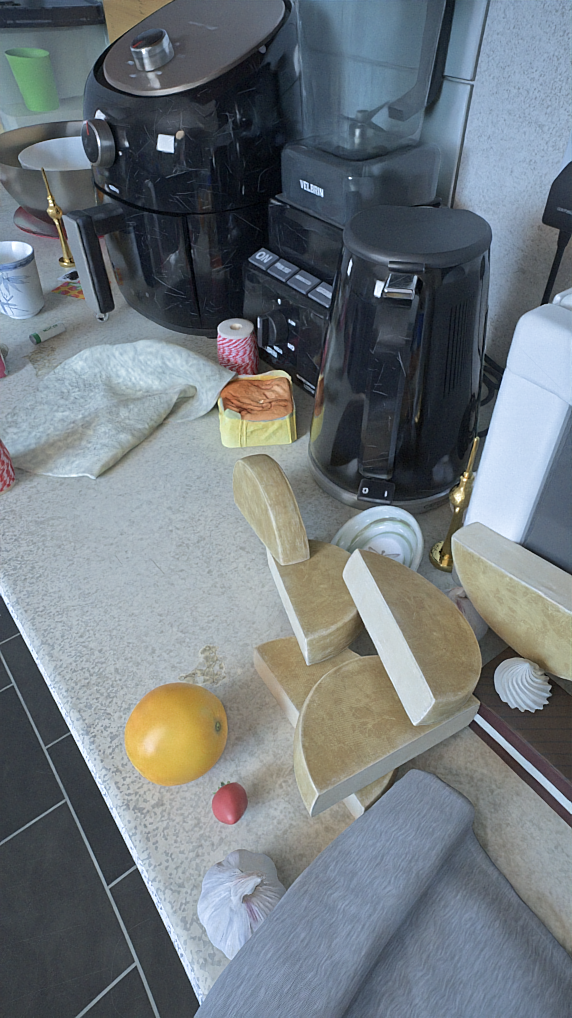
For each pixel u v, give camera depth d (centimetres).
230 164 70.9
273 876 36.6
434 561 56.0
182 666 49.7
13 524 61.6
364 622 45.1
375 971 34.2
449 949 35.0
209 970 36.1
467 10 62.7
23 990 111.7
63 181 99.9
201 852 40.2
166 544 59.2
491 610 45.3
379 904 33.7
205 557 57.9
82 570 57.1
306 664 46.3
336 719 39.6
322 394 58.1
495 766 43.7
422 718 38.2
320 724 39.2
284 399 69.7
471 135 67.8
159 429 72.1
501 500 43.7
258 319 71.2
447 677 39.4
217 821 41.5
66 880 122.0
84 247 76.8
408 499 59.3
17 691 150.5
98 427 70.1
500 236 69.9
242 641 51.2
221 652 50.5
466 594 49.2
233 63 68.6
